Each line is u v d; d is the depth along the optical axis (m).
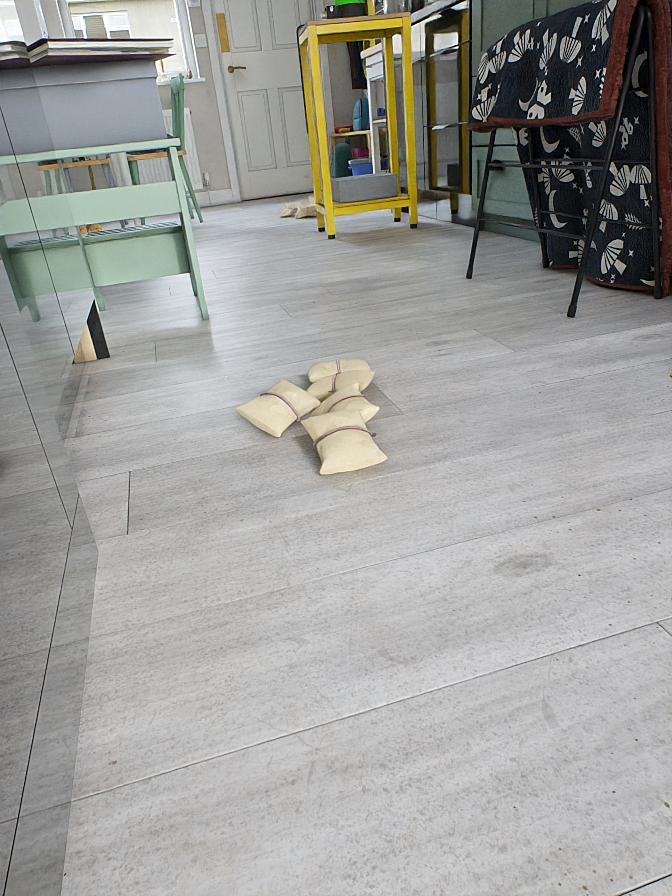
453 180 2.852
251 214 4.427
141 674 0.608
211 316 1.868
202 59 4.938
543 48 1.515
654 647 0.575
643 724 0.505
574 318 1.497
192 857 0.446
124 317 1.968
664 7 1.276
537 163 1.864
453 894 0.408
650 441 0.922
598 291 1.693
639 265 1.589
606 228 1.664
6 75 1.003
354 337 1.535
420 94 2.993
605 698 0.531
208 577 0.735
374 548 0.753
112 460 1.045
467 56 2.516
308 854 0.440
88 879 0.439
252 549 0.776
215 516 0.854
